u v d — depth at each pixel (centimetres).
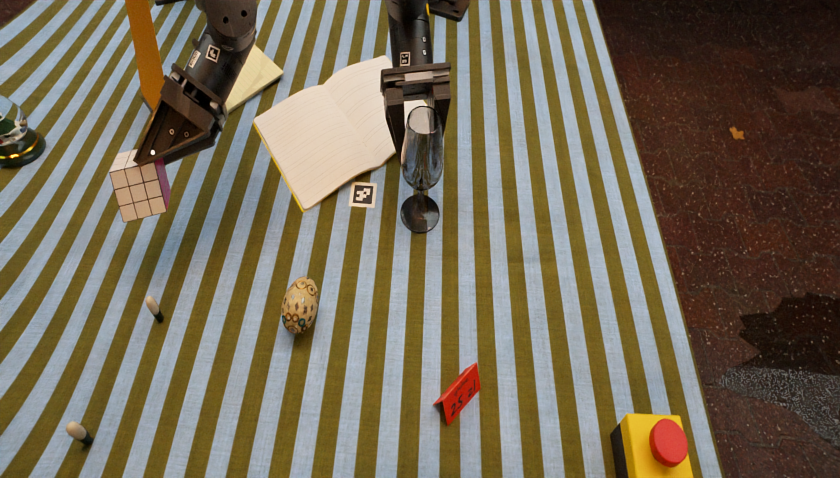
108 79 88.2
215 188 74.6
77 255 67.1
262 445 54.5
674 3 255.6
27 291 63.8
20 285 64.2
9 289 63.9
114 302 63.4
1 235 68.5
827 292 159.2
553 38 99.0
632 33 237.0
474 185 76.7
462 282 66.9
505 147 81.6
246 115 83.6
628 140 83.5
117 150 78.4
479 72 92.2
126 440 54.0
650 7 251.5
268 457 53.9
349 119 83.3
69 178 74.8
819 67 227.4
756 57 232.0
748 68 226.9
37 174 75.0
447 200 74.9
